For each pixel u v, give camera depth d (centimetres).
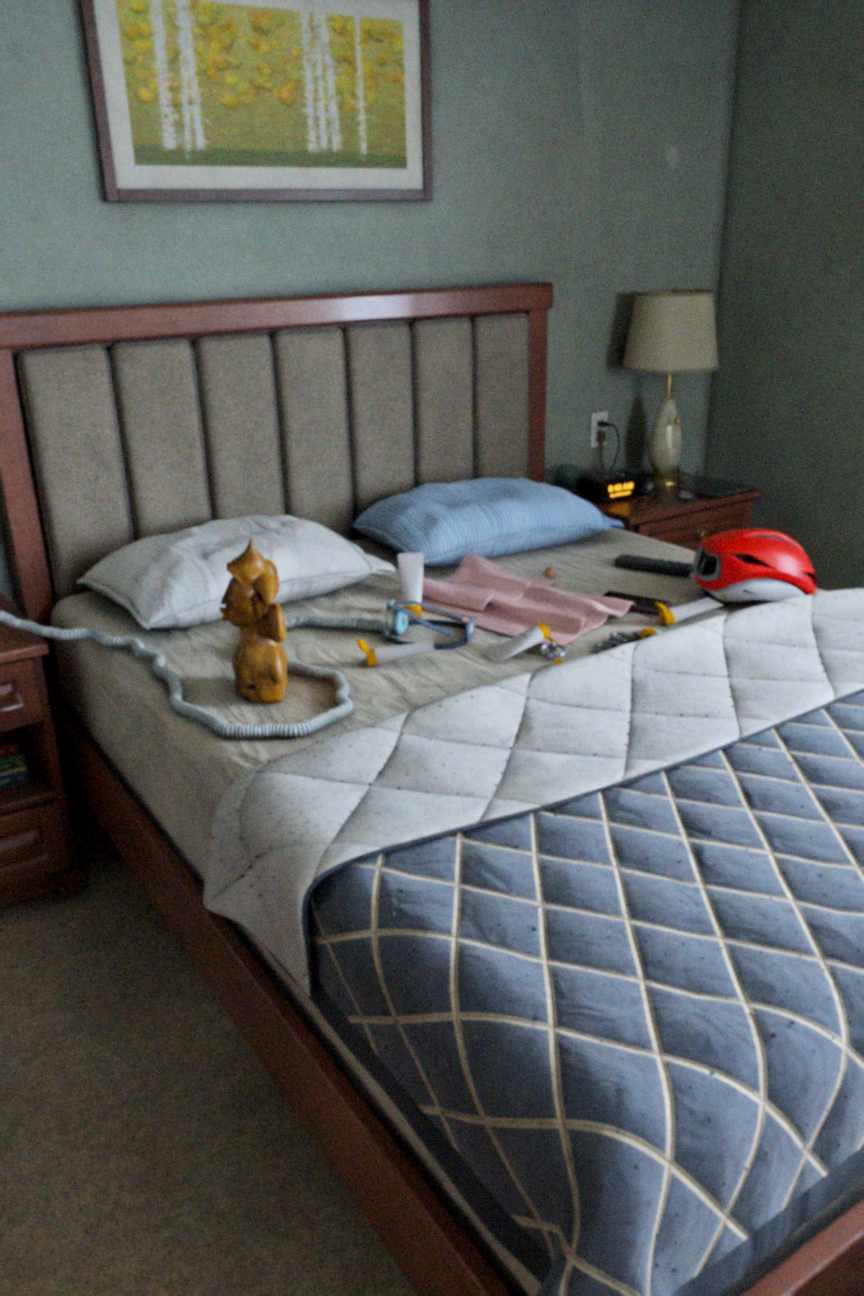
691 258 340.3
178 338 248.8
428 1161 121.3
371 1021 124.2
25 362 228.0
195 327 246.4
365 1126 129.1
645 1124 94.4
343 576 236.3
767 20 312.6
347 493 282.9
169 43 233.3
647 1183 91.9
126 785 216.5
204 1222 158.6
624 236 322.3
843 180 303.5
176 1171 167.4
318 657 203.6
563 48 290.3
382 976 119.8
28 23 218.2
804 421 333.5
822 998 108.6
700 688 178.8
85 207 235.1
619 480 314.8
